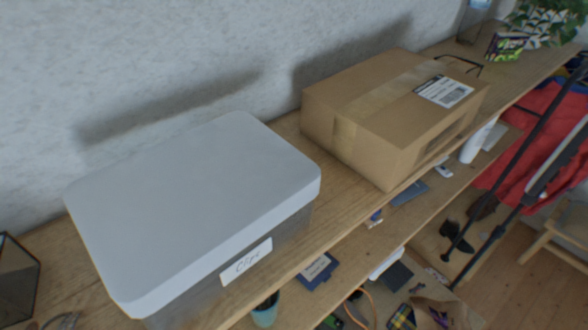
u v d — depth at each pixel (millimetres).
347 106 537
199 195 364
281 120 670
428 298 1183
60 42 366
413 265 1282
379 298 1182
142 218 339
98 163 477
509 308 2044
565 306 2064
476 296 2094
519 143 1593
